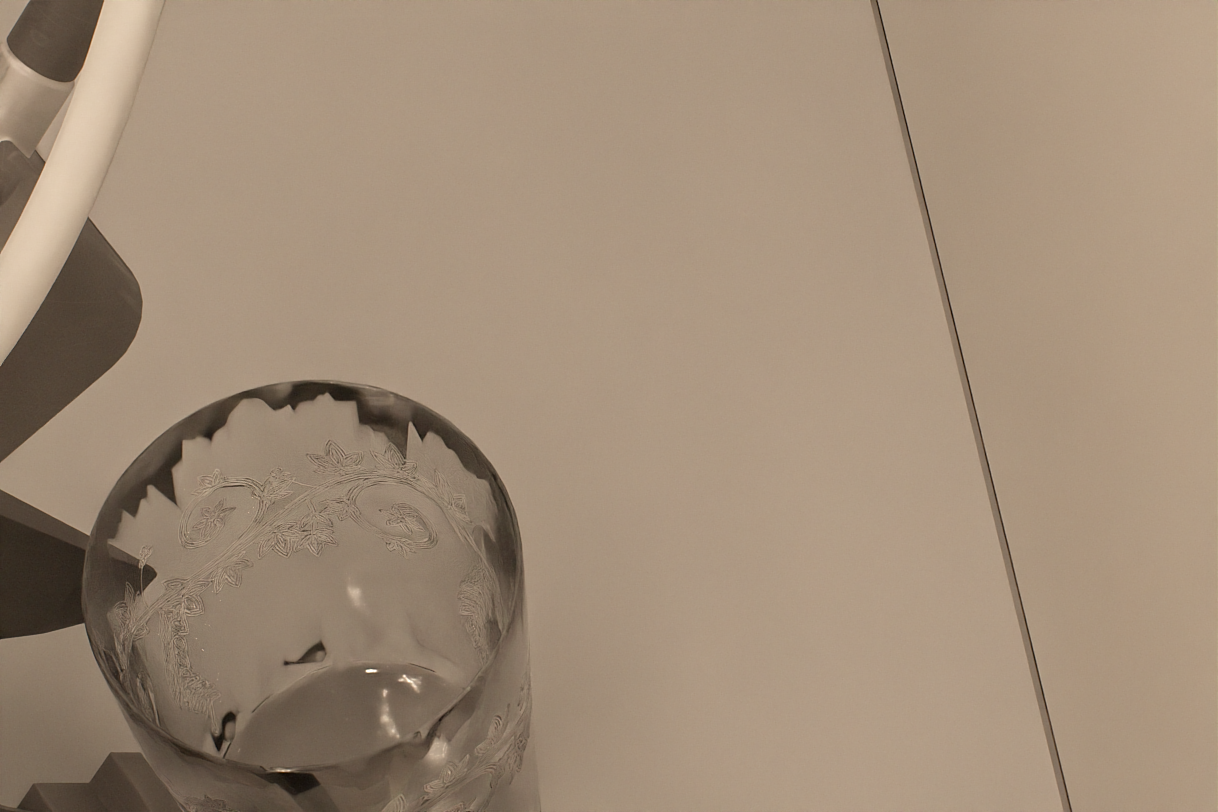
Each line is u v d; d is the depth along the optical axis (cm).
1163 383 47.1
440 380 67.0
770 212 68.6
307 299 68.1
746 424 66.1
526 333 67.4
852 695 63.0
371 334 67.6
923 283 67.6
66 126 39.8
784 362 66.8
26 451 66.6
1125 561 52.2
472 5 71.7
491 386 66.8
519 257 68.4
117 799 46.7
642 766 62.5
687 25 71.2
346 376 67.1
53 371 43.0
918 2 65.2
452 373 67.0
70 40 42.2
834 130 69.6
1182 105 43.2
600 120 70.0
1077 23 49.4
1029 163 55.4
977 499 65.0
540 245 68.5
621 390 66.6
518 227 68.7
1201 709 48.0
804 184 68.9
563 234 68.6
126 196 69.6
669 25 71.2
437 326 67.6
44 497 66.0
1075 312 53.2
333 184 69.5
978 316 63.7
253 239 68.9
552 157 69.6
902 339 66.9
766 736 62.7
